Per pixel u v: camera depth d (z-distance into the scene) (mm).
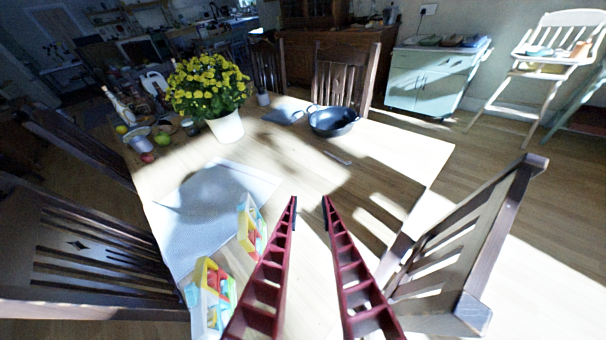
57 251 455
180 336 1077
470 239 366
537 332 893
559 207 1291
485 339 901
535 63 1573
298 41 2823
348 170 781
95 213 650
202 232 663
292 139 999
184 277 563
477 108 2168
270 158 910
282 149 948
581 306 934
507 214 342
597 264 1043
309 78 3087
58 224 515
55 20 6111
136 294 538
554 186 1406
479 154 1731
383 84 2633
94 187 2200
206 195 790
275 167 858
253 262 566
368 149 857
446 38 1835
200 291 348
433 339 926
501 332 910
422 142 839
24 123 754
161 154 1077
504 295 1005
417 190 665
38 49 6113
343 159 833
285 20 2968
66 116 3955
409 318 351
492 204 393
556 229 1197
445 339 920
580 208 1267
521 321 927
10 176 498
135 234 768
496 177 465
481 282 277
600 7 1368
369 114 2491
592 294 960
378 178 728
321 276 513
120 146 1218
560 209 1281
